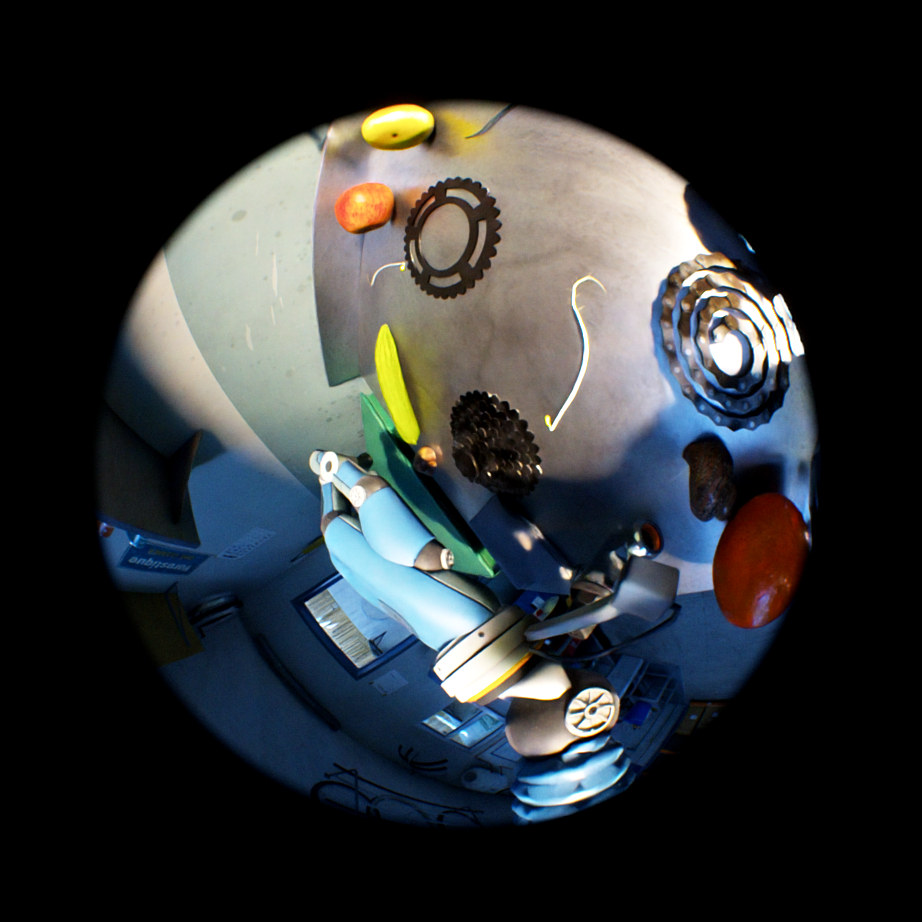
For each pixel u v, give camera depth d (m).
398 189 0.102
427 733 1.074
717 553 0.054
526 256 0.099
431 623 0.120
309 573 1.519
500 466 0.211
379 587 0.136
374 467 0.781
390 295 0.228
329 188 0.080
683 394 0.071
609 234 0.053
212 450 0.280
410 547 0.147
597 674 0.083
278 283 0.173
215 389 0.210
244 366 0.236
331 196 0.094
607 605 0.065
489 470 0.212
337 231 0.154
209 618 0.477
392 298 0.229
